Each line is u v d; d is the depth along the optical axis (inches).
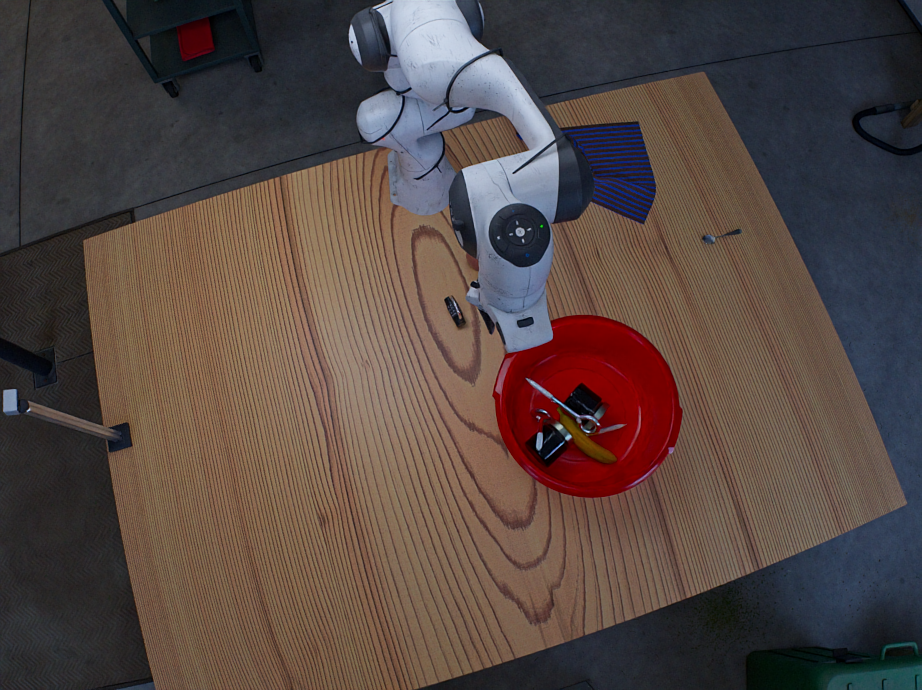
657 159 64.65
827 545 85.26
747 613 82.77
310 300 60.14
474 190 28.91
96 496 86.90
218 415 56.95
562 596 52.51
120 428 56.06
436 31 31.37
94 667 79.83
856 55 110.91
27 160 104.18
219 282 60.71
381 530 54.10
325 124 105.14
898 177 102.91
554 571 53.11
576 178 29.26
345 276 60.84
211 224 62.55
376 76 108.03
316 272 60.97
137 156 103.82
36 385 91.76
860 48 111.49
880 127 105.98
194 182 102.10
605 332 54.82
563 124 65.83
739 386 57.71
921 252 98.69
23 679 78.83
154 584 52.52
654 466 50.22
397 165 60.40
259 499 54.80
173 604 52.06
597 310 59.84
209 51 101.44
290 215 62.76
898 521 86.01
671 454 55.94
